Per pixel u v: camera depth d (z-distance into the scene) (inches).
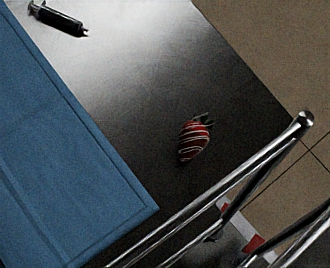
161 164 28.07
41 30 30.16
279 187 63.20
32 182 27.37
